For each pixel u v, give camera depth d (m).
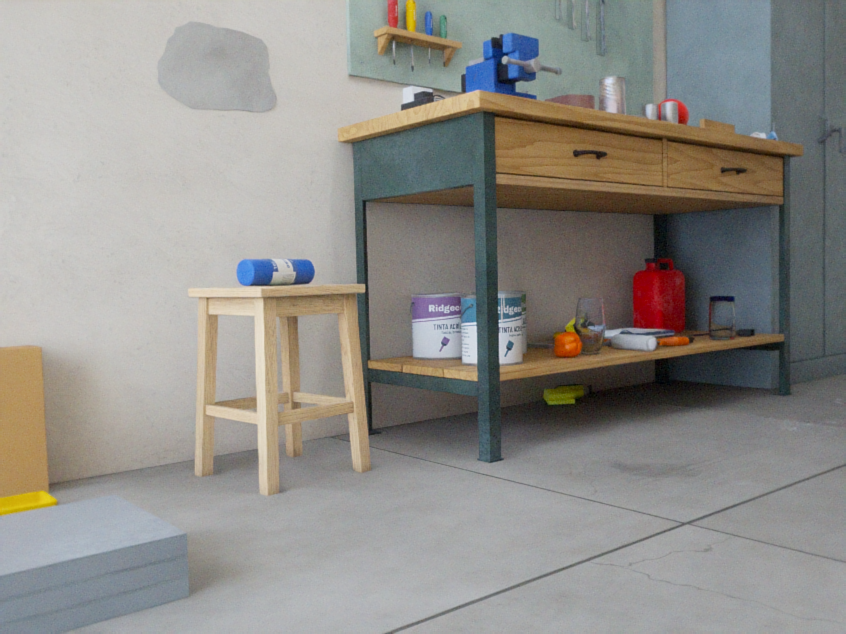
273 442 1.803
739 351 3.260
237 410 1.879
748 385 3.239
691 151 2.582
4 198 1.867
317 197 2.393
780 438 2.257
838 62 3.454
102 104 1.999
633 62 3.290
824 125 3.390
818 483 1.783
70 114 1.952
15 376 1.796
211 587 1.265
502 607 1.162
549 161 2.167
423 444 2.294
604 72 3.177
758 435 2.305
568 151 2.214
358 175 2.413
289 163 2.331
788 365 3.005
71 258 1.963
